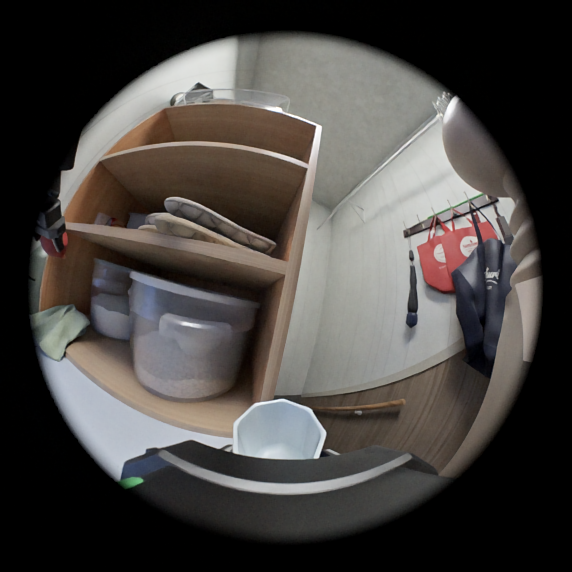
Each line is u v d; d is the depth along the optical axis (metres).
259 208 0.368
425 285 0.555
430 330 0.466
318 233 1.949
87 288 0.148
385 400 0.560
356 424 0.650
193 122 0.216
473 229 0.222
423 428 0.238
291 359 1.641
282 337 0.159
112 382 0.078
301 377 1.651
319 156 1.225
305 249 1.853
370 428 0.529
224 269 0.214
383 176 0.918
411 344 0.561
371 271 1.071
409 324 0.573
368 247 1.150
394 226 0.838
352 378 0.931
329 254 1.956
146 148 0.106
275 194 0.299
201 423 0.117
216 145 0.156
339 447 0.632
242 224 0.478
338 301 1.492
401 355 0.602
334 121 0.704
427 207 0.518
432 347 0.423
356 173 1.228
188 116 0.181
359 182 1.330
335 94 0.402
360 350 0.970
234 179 0.254
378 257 1.005
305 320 1.748
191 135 0.276
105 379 0.070
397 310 0.736
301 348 1.694
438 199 0.420
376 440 0.429
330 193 1.755
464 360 0.213
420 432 0.237
